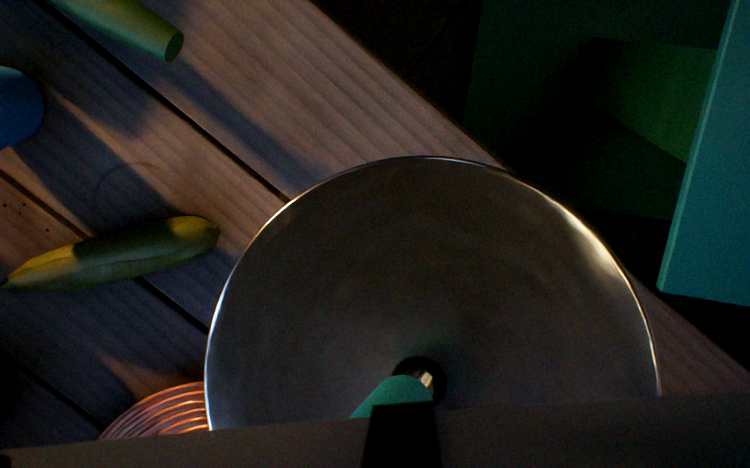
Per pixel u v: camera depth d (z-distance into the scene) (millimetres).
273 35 534
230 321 180
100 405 624
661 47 865
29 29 551
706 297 531
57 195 581
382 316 172
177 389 590
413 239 172
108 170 572
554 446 69
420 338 171
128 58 548
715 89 496
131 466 75
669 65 821
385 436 71
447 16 1342
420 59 1415
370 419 77
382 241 173
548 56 1330
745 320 1429
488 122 1369
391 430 73
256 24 533
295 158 555
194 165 564
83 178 576
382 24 1357
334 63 534
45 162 576
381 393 129
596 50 1249
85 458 79
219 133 556
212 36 538
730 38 487
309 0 527
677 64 793
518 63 1338
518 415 79
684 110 745
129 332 605
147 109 557
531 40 1326
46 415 632
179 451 78
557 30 1318
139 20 458
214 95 549
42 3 551
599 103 1153
